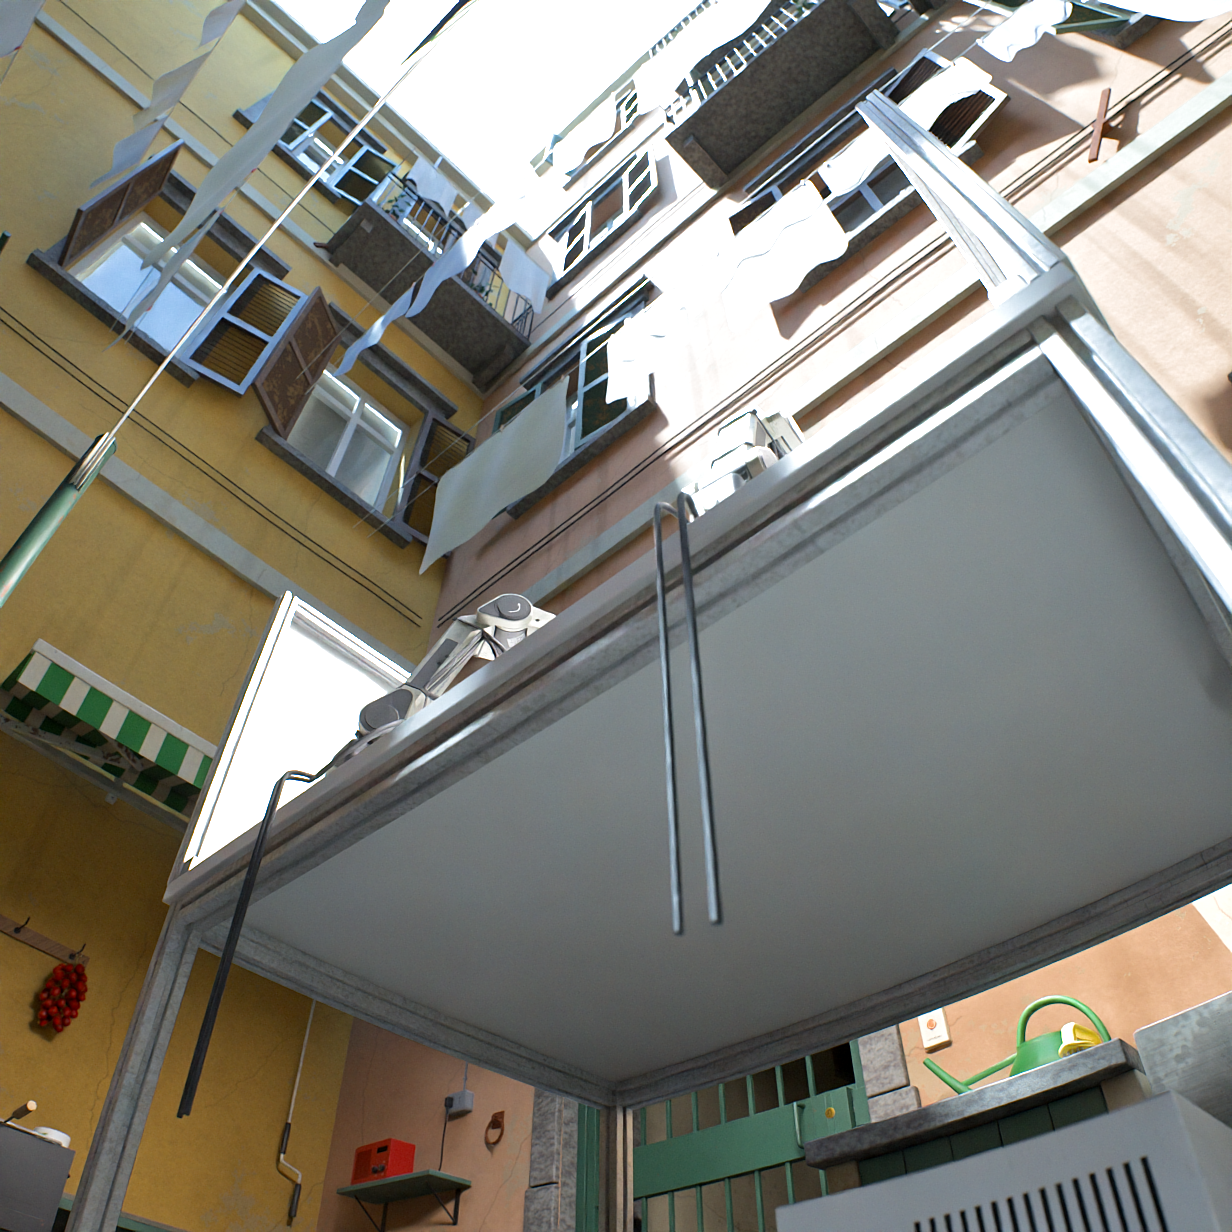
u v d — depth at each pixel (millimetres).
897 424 700
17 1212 1691
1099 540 785
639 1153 2633
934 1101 2057
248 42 9091
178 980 1096
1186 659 882
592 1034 1430
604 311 7250
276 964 1220
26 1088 2822
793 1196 2224
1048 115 4433
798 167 6360
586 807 1026
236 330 6304
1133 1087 1350
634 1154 2643
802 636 858
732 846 1075
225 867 1127
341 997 1268
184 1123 3179
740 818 1039
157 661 4358
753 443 1026
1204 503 469
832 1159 1614
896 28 6671
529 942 1228
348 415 7137
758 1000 1348
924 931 1219
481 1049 1399
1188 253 3132
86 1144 2860
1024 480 746
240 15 9327
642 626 791
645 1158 2606
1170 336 2980
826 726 938
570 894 1145
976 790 1012
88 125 6199
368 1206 3176
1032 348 636
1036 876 1135
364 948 1252
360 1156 3146
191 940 1143
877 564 803
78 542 4357
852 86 6770
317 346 6711
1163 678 899
